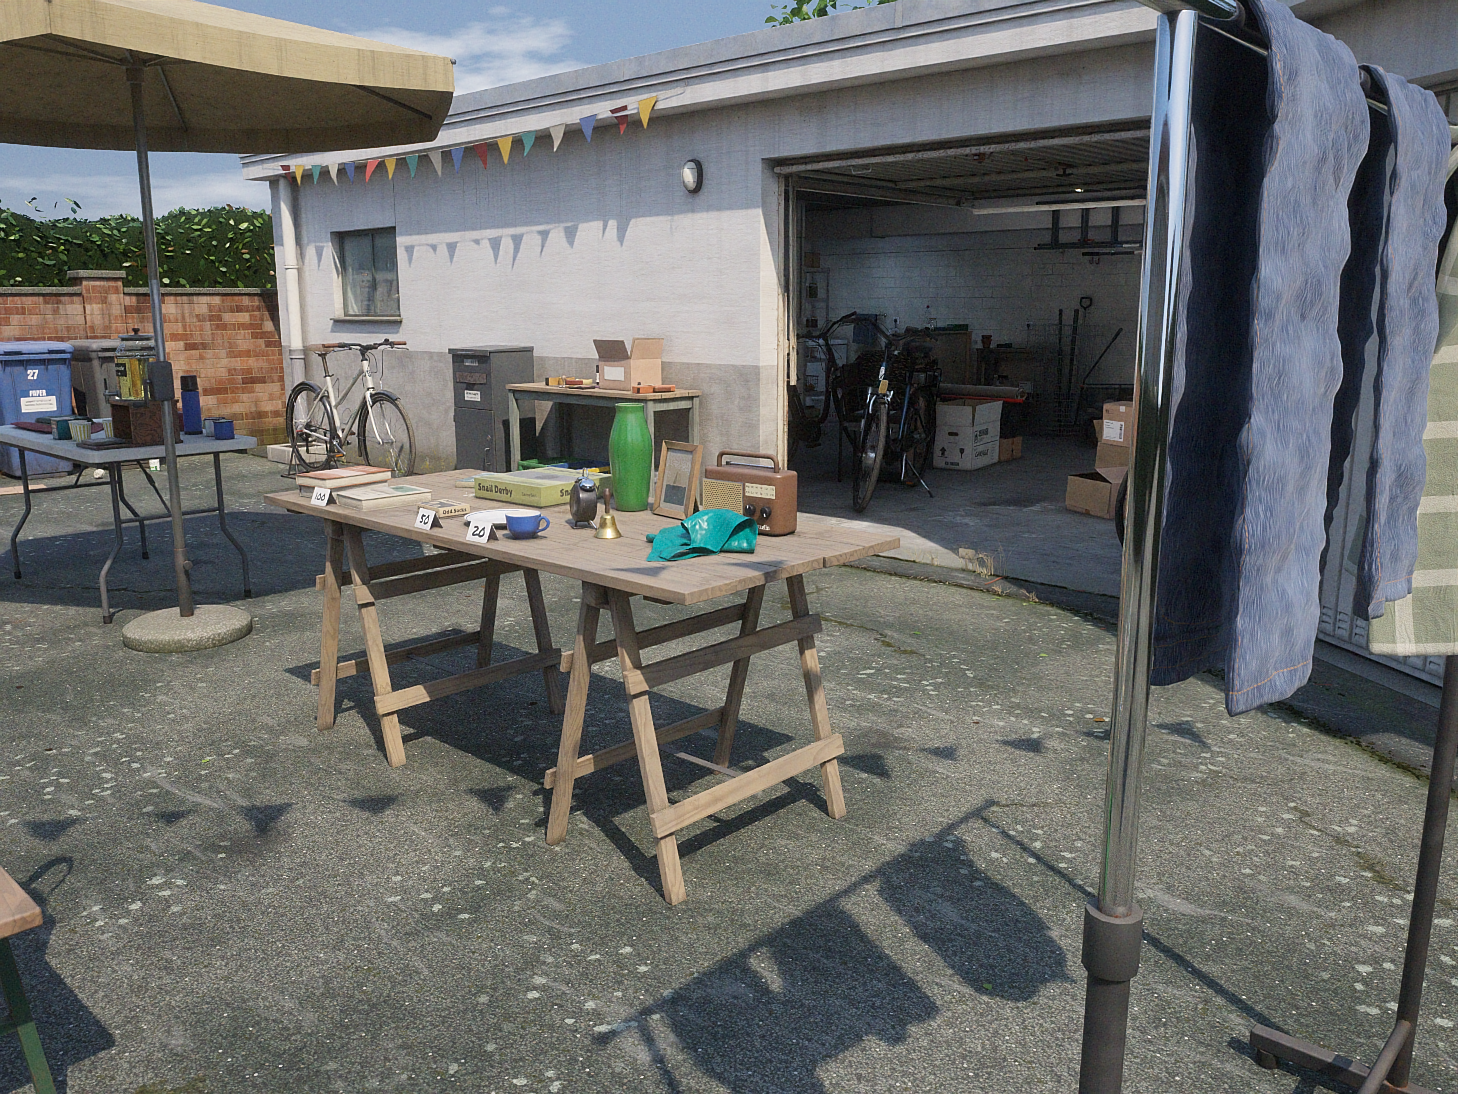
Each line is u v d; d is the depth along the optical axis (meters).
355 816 2.974
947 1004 2.167
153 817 2.964
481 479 3.348
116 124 5.126
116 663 4.250
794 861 2.732
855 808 3.019
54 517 7.220
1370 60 3.845
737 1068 1.986
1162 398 0.728
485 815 2.981
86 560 5.986
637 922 2.462
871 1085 1.941
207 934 2.409
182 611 4.559
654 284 6.945
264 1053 2.023
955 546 6.279
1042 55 5.031
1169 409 0.732
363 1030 2.090
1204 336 0.832
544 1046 2.046
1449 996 2.173
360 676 4.102
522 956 2.332
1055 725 3.607
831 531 2.875
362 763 3.320
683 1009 2.155
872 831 2.886
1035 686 3.977
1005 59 5.117
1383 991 2.192
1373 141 1.076
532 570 3.710
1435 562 1.300
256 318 10.715
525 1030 2.092
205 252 10.800
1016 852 2.771
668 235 6.804
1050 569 5.729
